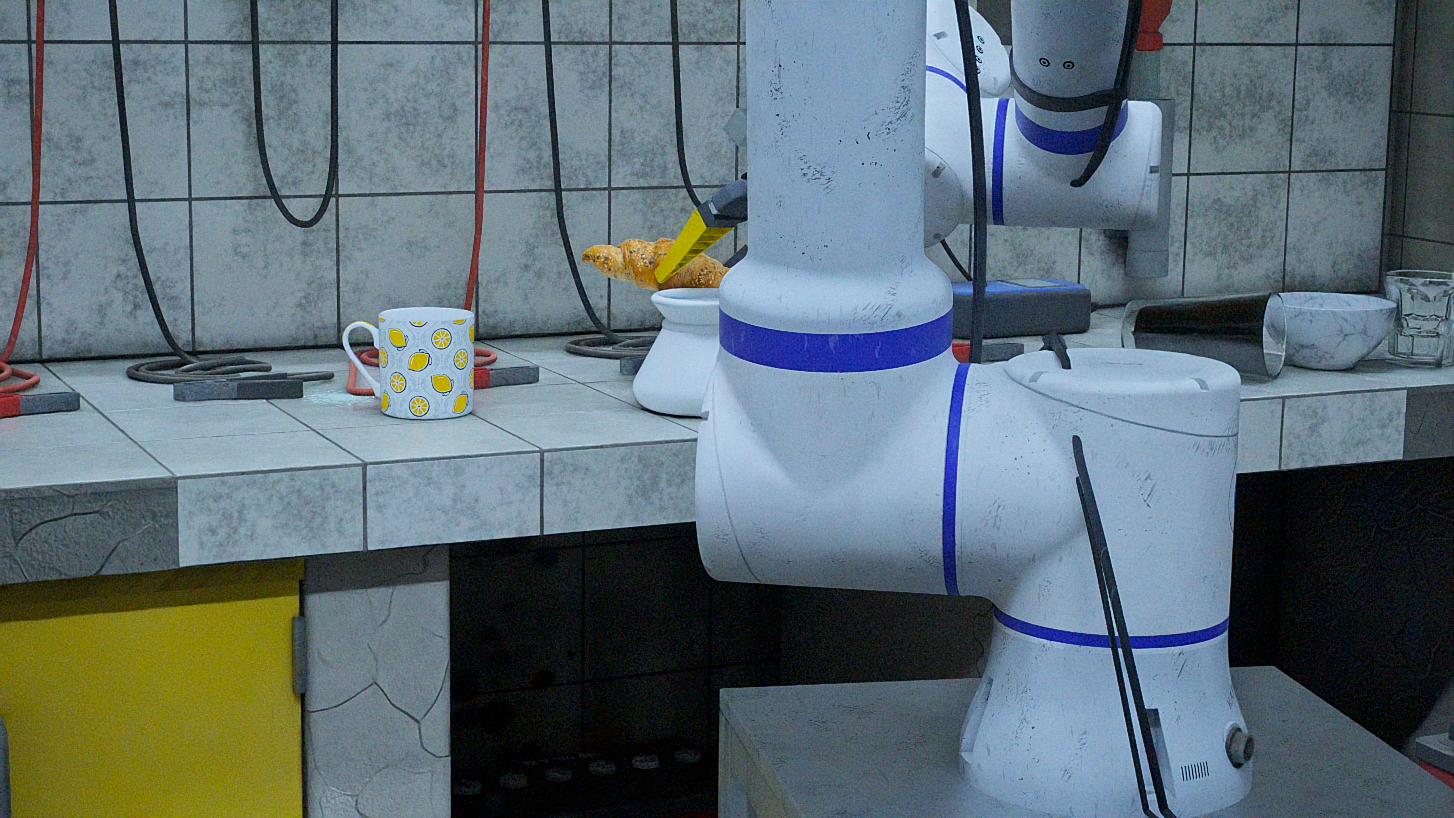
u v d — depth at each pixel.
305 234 2.424
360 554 1.934
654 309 2.599
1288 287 2.952
